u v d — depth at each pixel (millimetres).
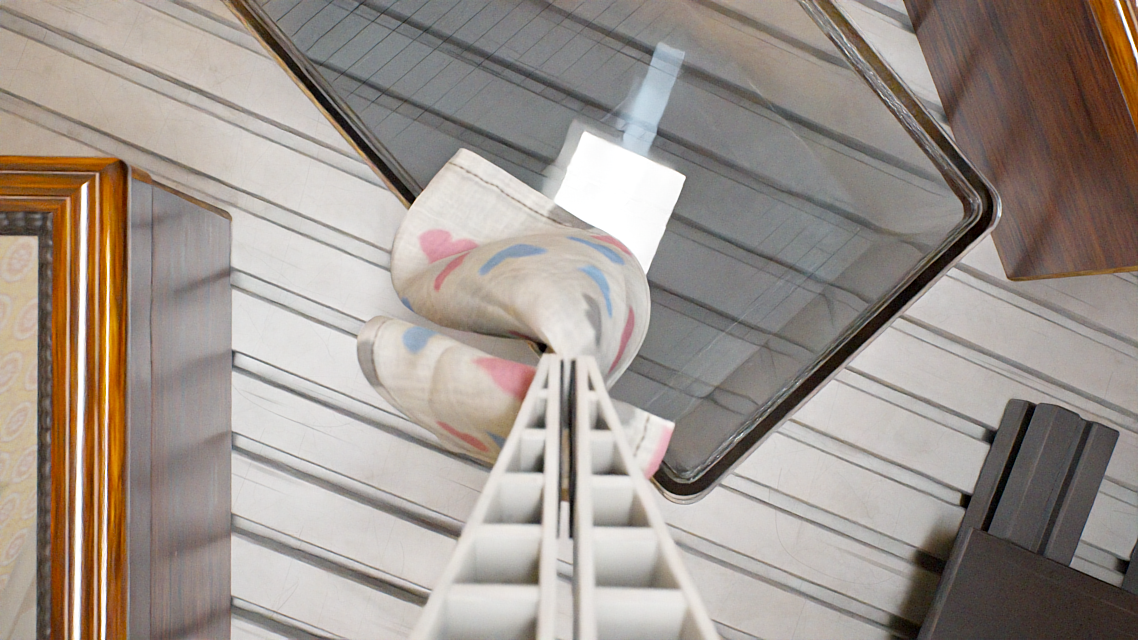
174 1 430
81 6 421
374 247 443
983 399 462
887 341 458
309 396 436
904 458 458
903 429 458
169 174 436
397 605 433
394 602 432
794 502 464
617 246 318
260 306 428
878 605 456
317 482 431
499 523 155
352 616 430
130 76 434
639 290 296
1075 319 475
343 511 430
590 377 178
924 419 459
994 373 463
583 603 128
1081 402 480
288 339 429
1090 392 468
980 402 462
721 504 448
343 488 440
